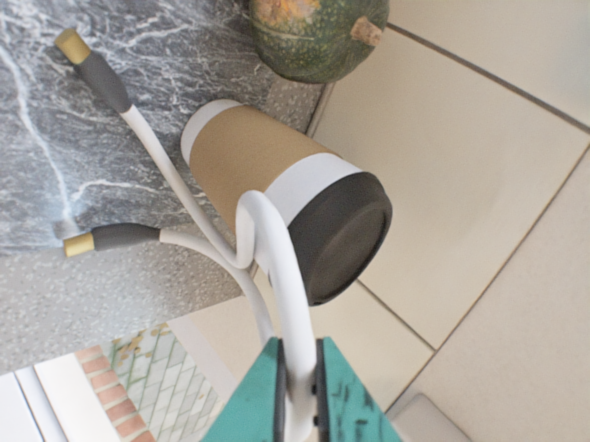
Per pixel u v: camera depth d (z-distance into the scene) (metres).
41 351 0.251
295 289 0.100
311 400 0.103
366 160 0.271
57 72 0.162
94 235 0.212
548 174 0.199
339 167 0.177
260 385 0.092
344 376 0.094
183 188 0.228
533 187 0.205
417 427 0.244
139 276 0.272
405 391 0.281
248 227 0.158
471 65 0.219
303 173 0.173
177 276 0.299
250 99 0.242
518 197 0.211
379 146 0.263
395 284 0.269
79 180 0.199
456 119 0.227
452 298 0.243
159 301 0.303
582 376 0.204
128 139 0.204
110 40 0.169
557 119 0.193
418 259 0.255
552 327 0.212
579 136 0.187
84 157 0.194
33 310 0.228
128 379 2.080
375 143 0.264
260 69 0.233
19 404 1.110
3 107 0.156
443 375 0.260
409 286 0.262
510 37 0.201
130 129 0.202
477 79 0.216
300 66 0.193
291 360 0.098
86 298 0.252
